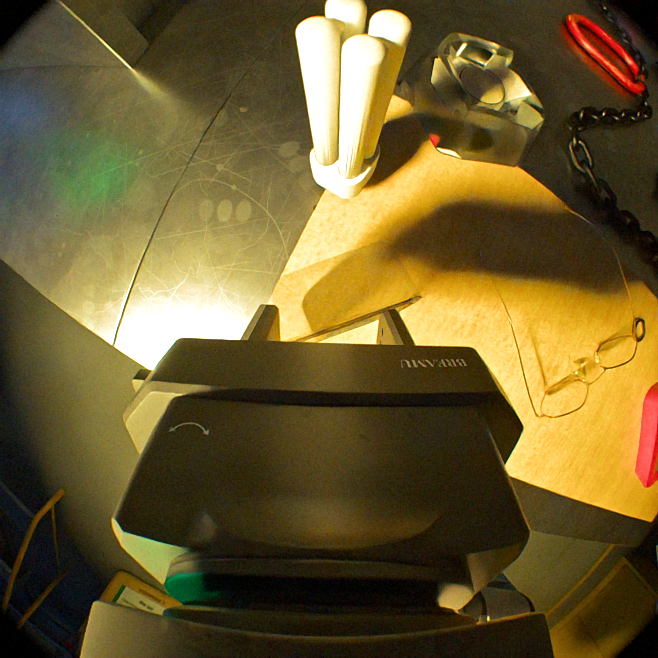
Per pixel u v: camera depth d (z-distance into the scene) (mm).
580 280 237
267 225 237
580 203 229
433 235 236
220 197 235
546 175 227
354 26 72
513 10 198
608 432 256
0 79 200
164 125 226
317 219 235
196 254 241
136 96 221
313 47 71
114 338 251
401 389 80
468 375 85
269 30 213
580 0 180
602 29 188
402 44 73
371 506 54
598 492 266
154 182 233
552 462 260
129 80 218
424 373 86
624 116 199
